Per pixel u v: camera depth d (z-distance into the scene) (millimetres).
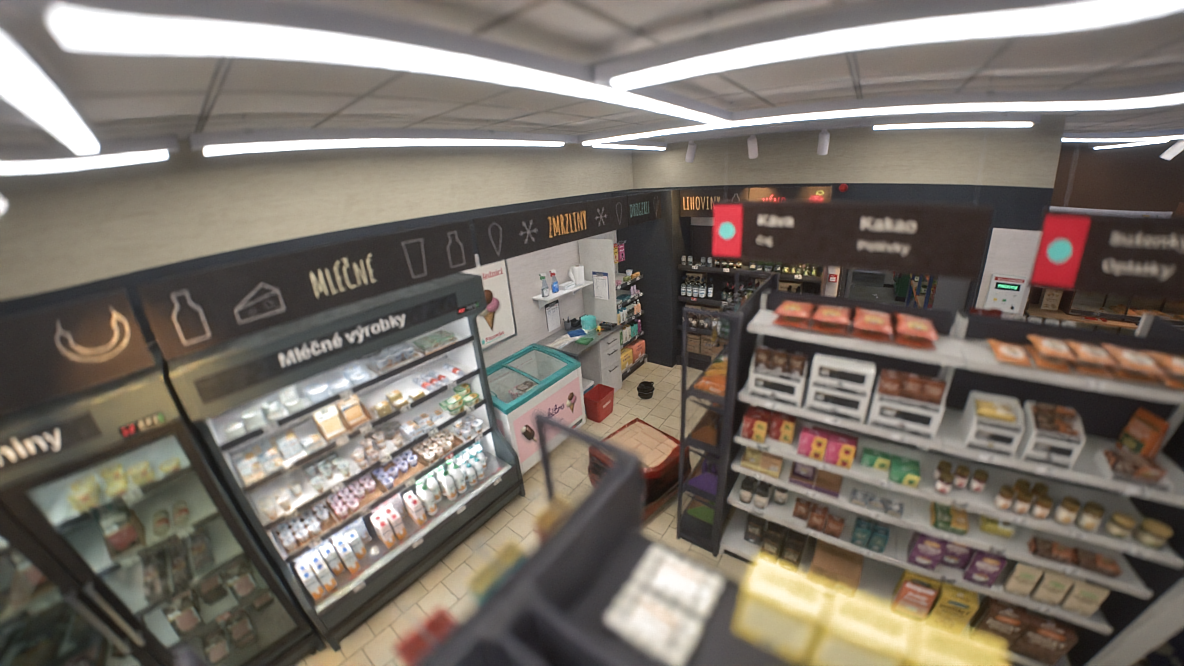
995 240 3103
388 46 777
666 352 5199
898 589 1864
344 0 777
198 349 1426
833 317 1801
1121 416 1285
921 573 1726
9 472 931
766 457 2146
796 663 663
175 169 1704
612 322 4608
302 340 1742
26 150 971
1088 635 1347
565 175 4200
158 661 1271
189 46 529
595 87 1361
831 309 1875
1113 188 4184
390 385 2767
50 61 674
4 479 924
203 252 1876
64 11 384
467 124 2684
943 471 1614
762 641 705
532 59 1104
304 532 2042
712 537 2514
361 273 1967
